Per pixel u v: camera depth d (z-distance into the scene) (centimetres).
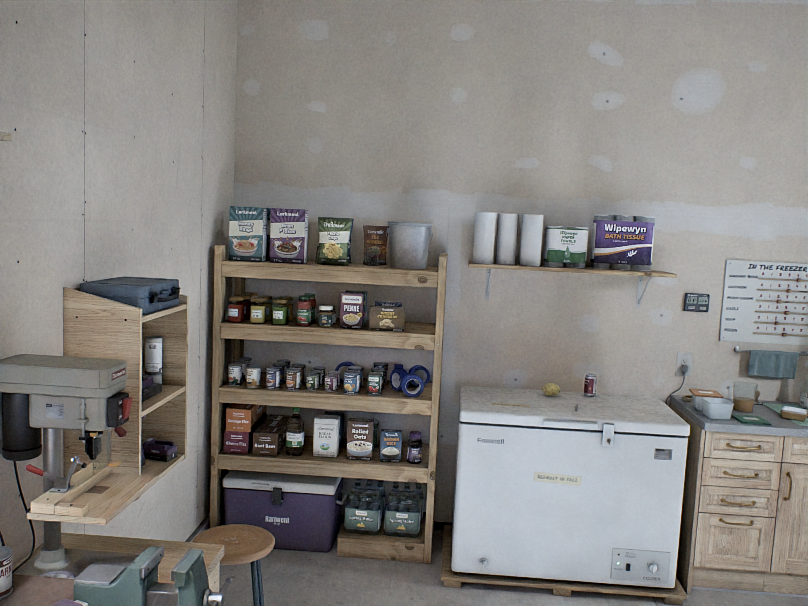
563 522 375.6
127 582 164.1
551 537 376.9
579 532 375.6
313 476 421.1
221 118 410.9
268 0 427.4
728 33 411.8
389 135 430.6
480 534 379.3
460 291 437.2
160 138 329.8
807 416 389.1
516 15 418.7
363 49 426.5
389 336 395.7
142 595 164.4
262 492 411.3
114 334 254.8
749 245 422.9
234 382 409.7
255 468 408.6
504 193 429.5
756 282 423.5
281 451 419.0
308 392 402.9
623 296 430.8
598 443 370.2
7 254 222.3
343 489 454.9
